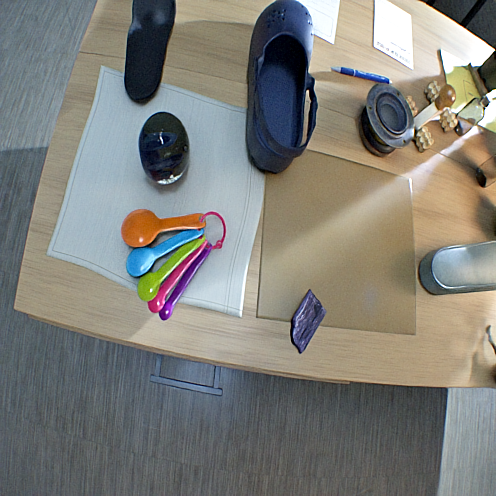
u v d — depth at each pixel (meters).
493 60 0.589
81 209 0.438
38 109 1.354
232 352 0.442
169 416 1.225
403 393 1.414
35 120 1.341
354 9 0.612
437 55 0.639
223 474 1.216
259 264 0.472
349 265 0.497
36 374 1.148
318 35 0.576
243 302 0.458
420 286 0.515
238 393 1.290
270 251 0.478
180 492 1.172
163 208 0.461
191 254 0.448
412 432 1.385
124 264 0.435
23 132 1.320
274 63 0.520
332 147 0.532
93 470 1.124
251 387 1.304
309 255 0.488
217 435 1.243
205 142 0.492
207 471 1.208
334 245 0.498
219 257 0.462
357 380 0.465
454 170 0.580
